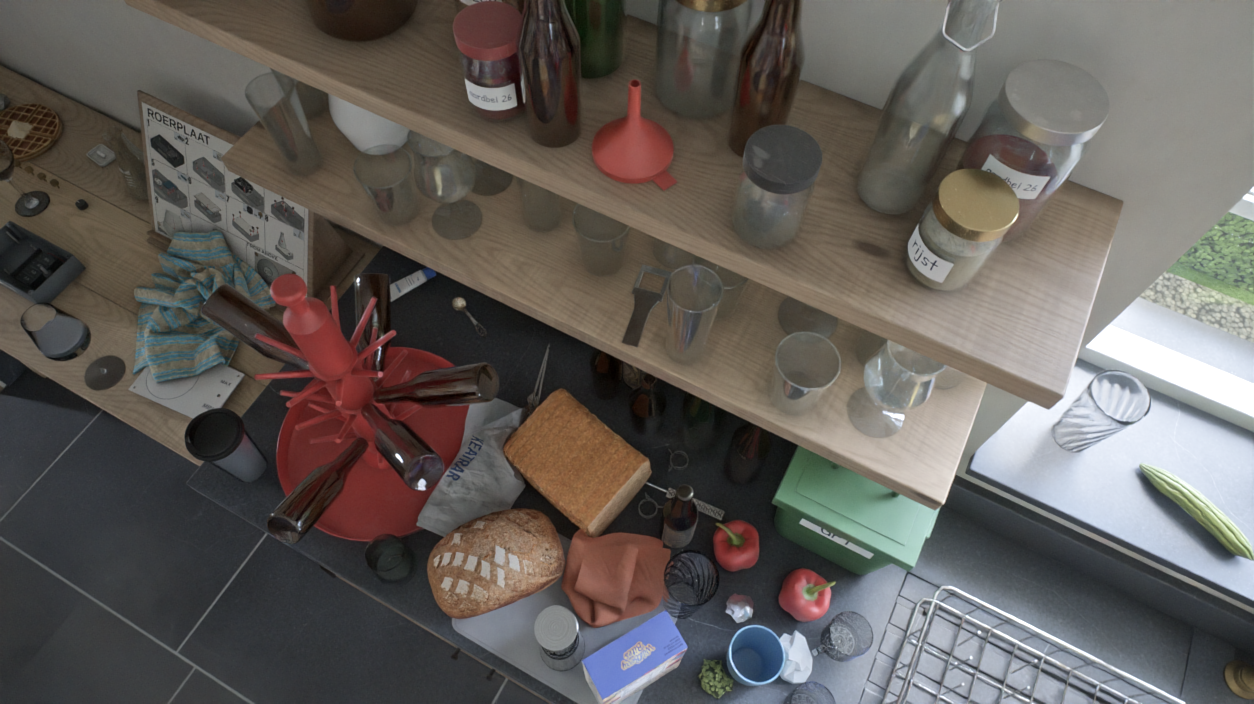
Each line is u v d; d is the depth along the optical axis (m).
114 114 2.008
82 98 2.027
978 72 0.798
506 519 1.370
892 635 1.384
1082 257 0.797
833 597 1.413
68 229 1.849
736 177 0.839
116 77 1.823
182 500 2.416
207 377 1.653
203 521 2.386
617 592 1.377
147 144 1.706
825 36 0.850
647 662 1.169
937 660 1.366
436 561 1.352
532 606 1.398
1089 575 1.430
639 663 1.168
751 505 1.490
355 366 1.235
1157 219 0.831
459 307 1.681
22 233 1.822
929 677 1.354
